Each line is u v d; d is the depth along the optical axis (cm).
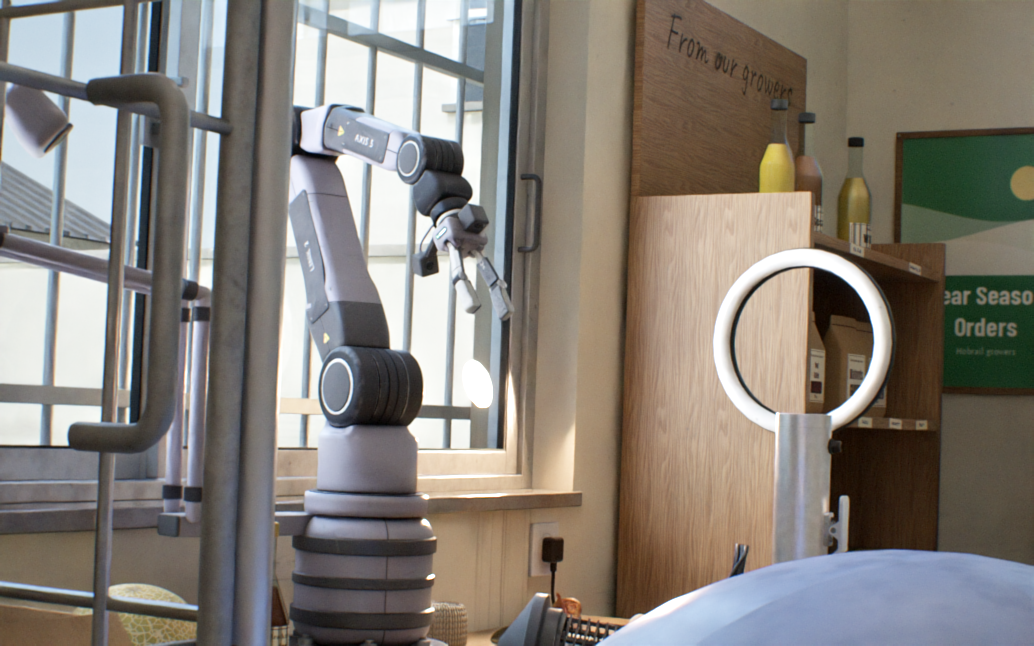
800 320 284.1
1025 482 378.7
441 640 223.4
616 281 300.1
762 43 349.2
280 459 232.0
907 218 395.0
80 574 187.1
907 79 397.8
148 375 67.7
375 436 200.8
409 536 198.0
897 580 67.1
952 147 390.9
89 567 188.3
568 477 287.0
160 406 67.3
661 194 307.6
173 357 67.7
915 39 397.5
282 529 196.9
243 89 79.1
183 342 192.2
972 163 388.4
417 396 203.1
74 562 186.3
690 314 293.6
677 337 294.5
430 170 194.4
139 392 212.6
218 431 78.2
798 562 72.7
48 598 86.1
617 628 168.9
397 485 199.6
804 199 285.1
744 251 289.7
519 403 288.3
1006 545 379.7
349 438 198.9
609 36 297.3
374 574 195.7
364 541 195.3
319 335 207.3
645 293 298.0
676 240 295.8
